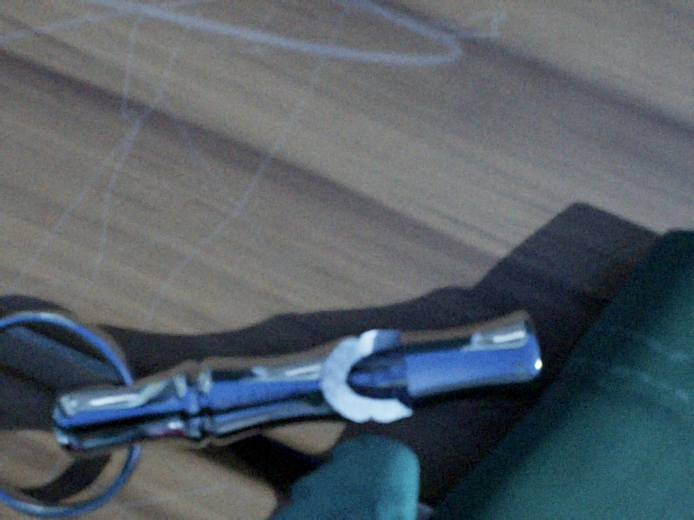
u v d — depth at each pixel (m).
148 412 0.114
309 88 0.118
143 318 0.124
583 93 0.115
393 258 0.119
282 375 0.113
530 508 0.104
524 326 0.109
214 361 0.115
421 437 0.122
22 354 0.138
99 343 0.117
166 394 0.114
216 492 0.126
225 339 0.123
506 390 0.111
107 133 0.121
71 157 0.122
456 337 0.111
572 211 0.117
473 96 0.116
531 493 0.104
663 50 0.113
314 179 0.119
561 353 0.119
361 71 0.117
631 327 0.104
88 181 0.122
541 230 0.117
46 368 0.136
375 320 0.121
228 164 0.120
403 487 0.090
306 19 0.117
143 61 0.119
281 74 0.118
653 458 0.103
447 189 0.118
